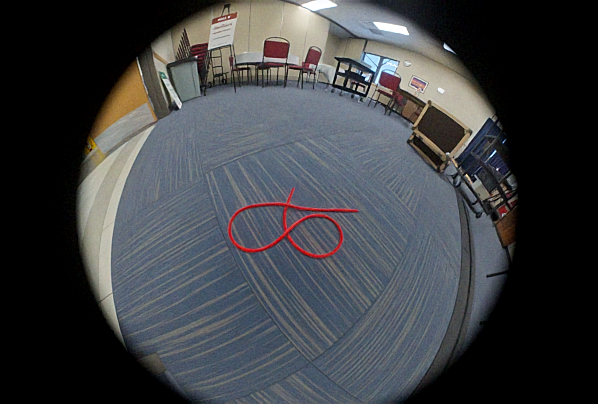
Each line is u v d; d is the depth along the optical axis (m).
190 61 0.759
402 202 0.417
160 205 0.274
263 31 1.528
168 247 0.221
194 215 0.281
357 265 0.270
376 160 0.557
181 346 0.108
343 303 0.220
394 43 1.625
